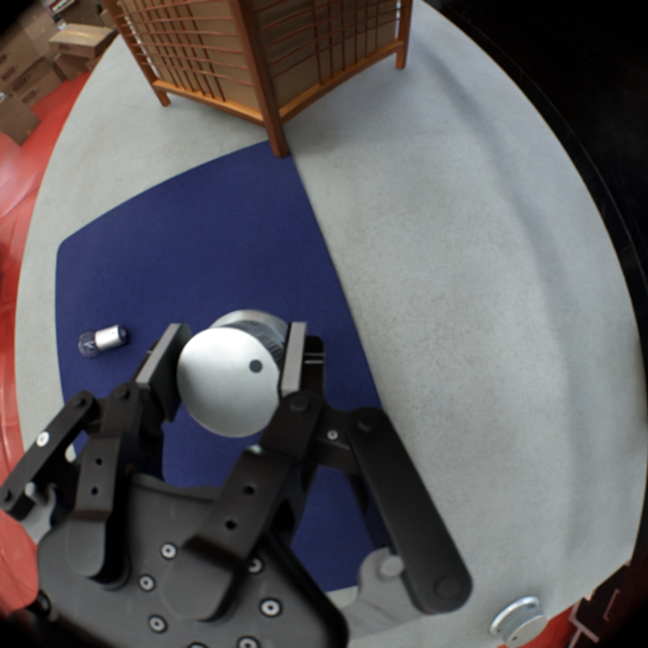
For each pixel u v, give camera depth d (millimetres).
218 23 122
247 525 53
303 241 218
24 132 1399
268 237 220
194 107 265
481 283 207
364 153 235
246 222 224
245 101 198
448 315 204
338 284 210
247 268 216
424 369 198
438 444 187
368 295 210
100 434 69
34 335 224
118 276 224
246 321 128
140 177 248
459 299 205
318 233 218
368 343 203
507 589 153
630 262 98
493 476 179
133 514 57
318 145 239
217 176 236
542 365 191
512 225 214
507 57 126
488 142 233
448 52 270
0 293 1119
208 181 235
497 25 113
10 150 1503
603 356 187
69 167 269
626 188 87
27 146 1433
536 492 172
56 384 212
